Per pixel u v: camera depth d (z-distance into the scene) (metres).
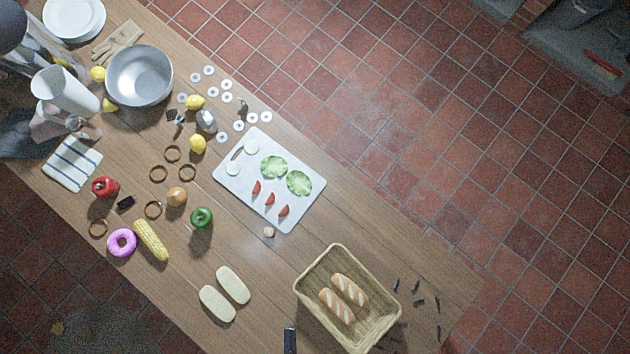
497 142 2.094
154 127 1.314
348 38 2.219
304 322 1.184
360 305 1.155
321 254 1.145
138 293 1.912
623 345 1.879
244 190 1.259
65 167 1.274
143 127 1.313
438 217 2.004
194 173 1.270
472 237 1.984
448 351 1.867
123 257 1.221
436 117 2.121
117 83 1.304
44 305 1.896
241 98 1.305
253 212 1.255
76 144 1.290
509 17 2.178
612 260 1.965
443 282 1.213
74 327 1.875
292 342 1.115
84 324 1.878
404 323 1.175
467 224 1.998
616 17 2.184
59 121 1.221
